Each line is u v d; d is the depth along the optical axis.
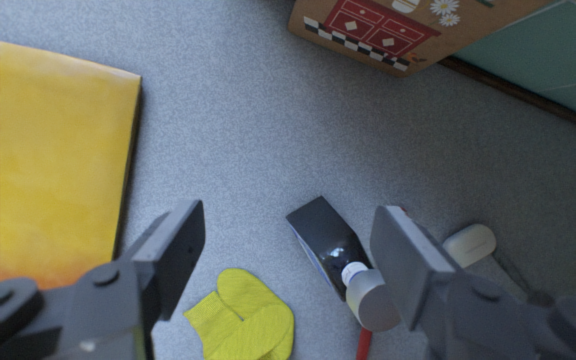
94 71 0.273
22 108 0.266
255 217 0.346
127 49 0.295
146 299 0.061
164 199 0.326
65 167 0.279
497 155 0.384
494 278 0.418
